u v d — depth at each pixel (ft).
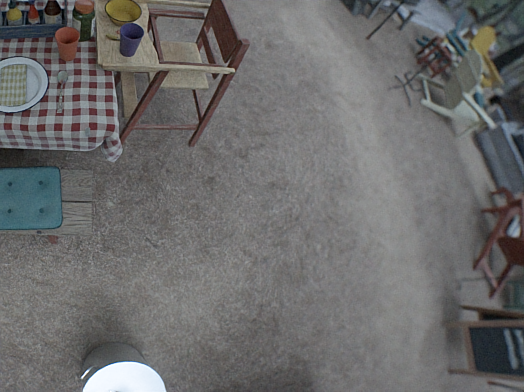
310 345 3.964
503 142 5.382
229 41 3.631
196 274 4.770
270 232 5.137
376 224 5.143
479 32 7.206
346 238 5.021
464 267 4.265
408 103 7.122
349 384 3.376
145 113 6.266
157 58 3.744
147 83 6.632
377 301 4.232
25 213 3.636
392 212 5.274
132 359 3.343
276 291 4.570
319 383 3.515
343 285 4.515
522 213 3.390
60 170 4.067
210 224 5.213
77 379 3.835
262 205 5.403
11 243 4.907
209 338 4.200
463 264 4.315
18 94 3.427
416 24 10.070
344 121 6.509
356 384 3.343
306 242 5.020
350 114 6.639
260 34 7.739
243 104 6.526
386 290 4.328
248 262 4.863
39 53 3.777
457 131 6.778
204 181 5.615
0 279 4.594
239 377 3.792
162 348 4.130
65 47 3.434
